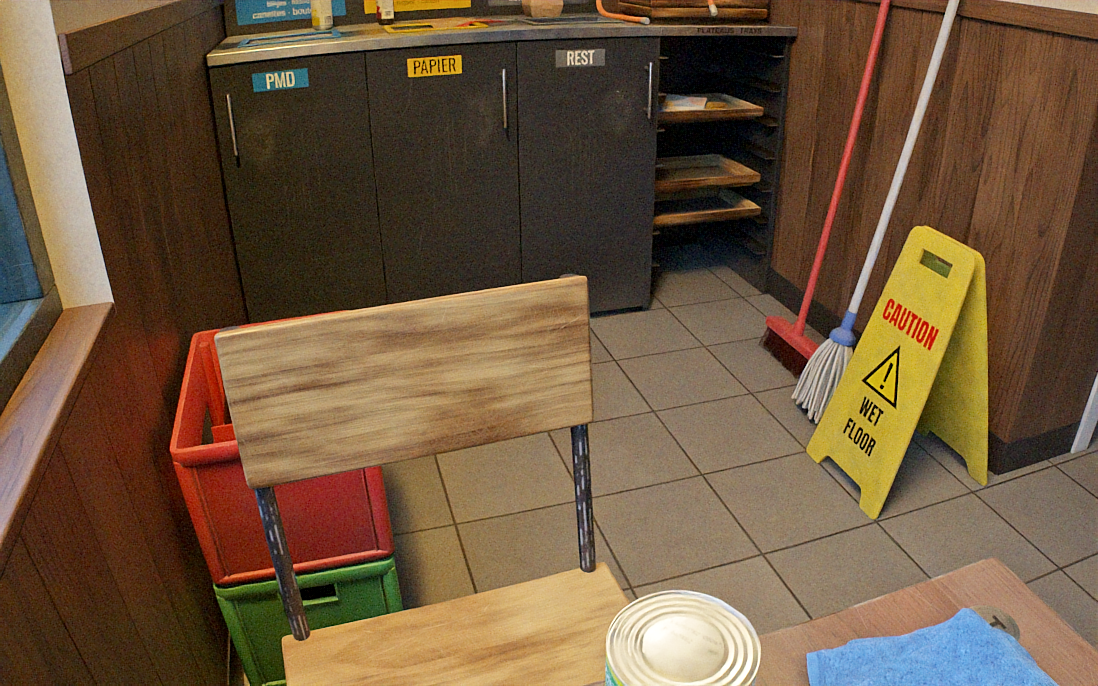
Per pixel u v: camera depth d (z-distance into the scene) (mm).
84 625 660
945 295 1578
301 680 778
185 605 1041
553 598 899
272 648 1245
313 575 1194
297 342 732
